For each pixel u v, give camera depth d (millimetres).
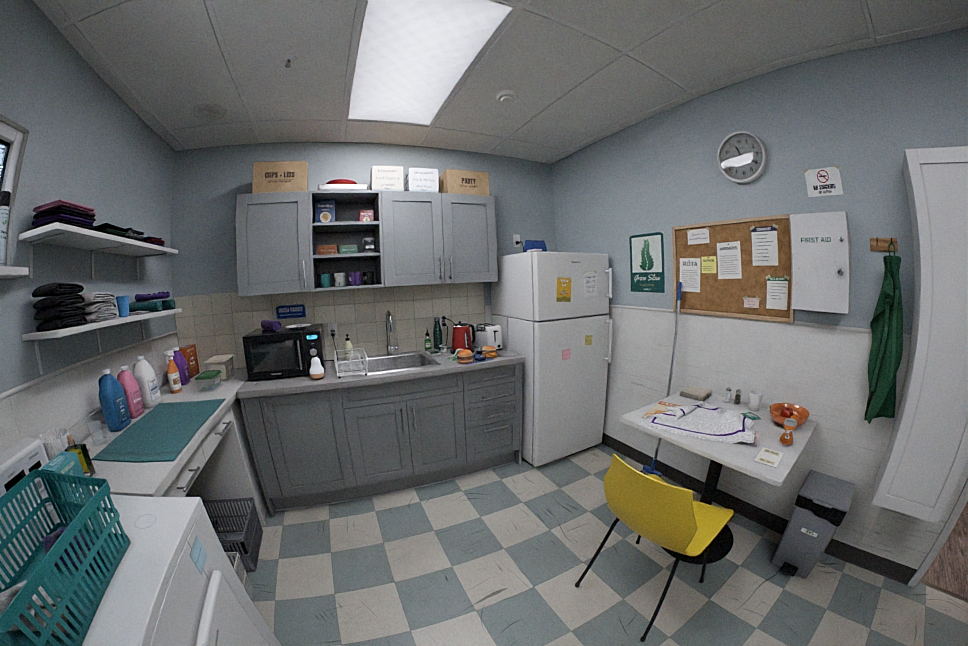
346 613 1039
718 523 900
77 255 806
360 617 1027
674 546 815
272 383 1700
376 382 1832
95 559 263
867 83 456
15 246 402
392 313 2455
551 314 2144
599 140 2281
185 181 1760
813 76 737
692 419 1322
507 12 985
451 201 2215
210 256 1901
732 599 807
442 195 2186
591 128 2073
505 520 1719
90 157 788
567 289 2180
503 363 2145
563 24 1040
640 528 932
